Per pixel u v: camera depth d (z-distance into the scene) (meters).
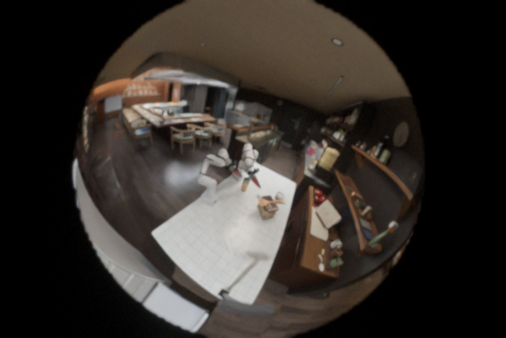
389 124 0.571
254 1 0.209
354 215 0.594
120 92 3.163
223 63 2.024
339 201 1.175
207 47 1.200
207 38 0.896
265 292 0.836
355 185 0.985
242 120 6.138
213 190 0.917
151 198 1.437
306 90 2.347
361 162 0.999
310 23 0.332
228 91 6.972
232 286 0.479
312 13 0.195
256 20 0.486
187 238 0.671
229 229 0.844
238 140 2.255
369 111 0.890
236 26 0.620
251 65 1.849
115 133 2.471
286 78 2.045
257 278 0.558
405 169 0.310
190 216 0.830
